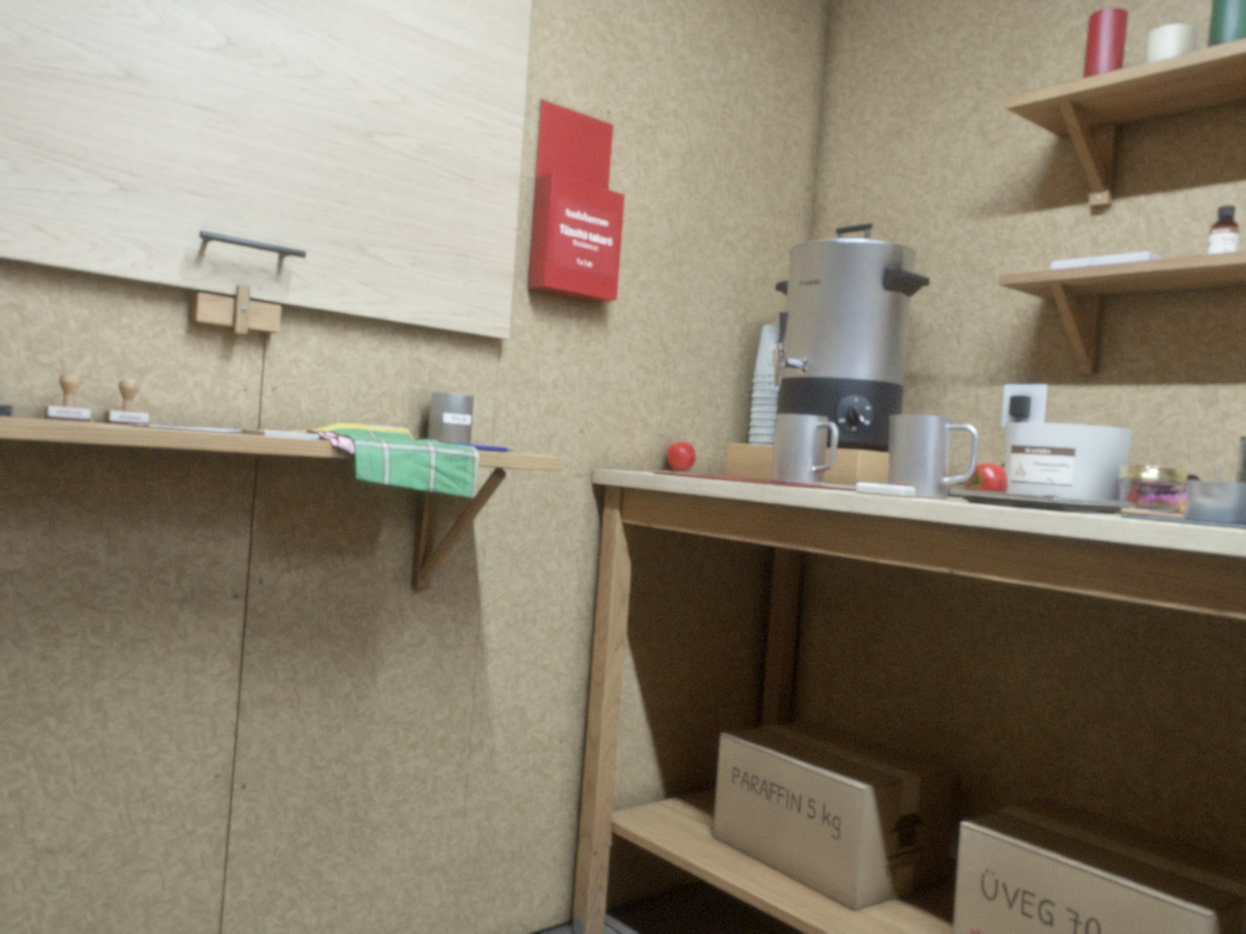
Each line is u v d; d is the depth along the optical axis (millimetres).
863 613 2185
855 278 1868
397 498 1703
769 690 2288
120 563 1433
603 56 1926
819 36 2320
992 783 1946
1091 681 1814
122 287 1413
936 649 2049
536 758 1927
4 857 1367
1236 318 1667
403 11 1627
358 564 1665
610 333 1979
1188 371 1717
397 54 1625
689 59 2068
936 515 1390
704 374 2152
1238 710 1639
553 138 1856
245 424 1532
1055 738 1858
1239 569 1134
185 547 1488
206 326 1488
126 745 1454
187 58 1423
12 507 1345
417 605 1741
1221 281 1643
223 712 1539
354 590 1663
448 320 1709
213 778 1536
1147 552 1207
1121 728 1772
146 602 1458
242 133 1475
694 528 1783
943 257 2079
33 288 1345
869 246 1867
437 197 1684
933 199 2104
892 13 2205
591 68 1909
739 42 2157
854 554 1522
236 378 1520
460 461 1437
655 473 1853
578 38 1886
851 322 1870
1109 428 1582
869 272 1868
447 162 1692
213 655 1524
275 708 1591
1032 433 1621
